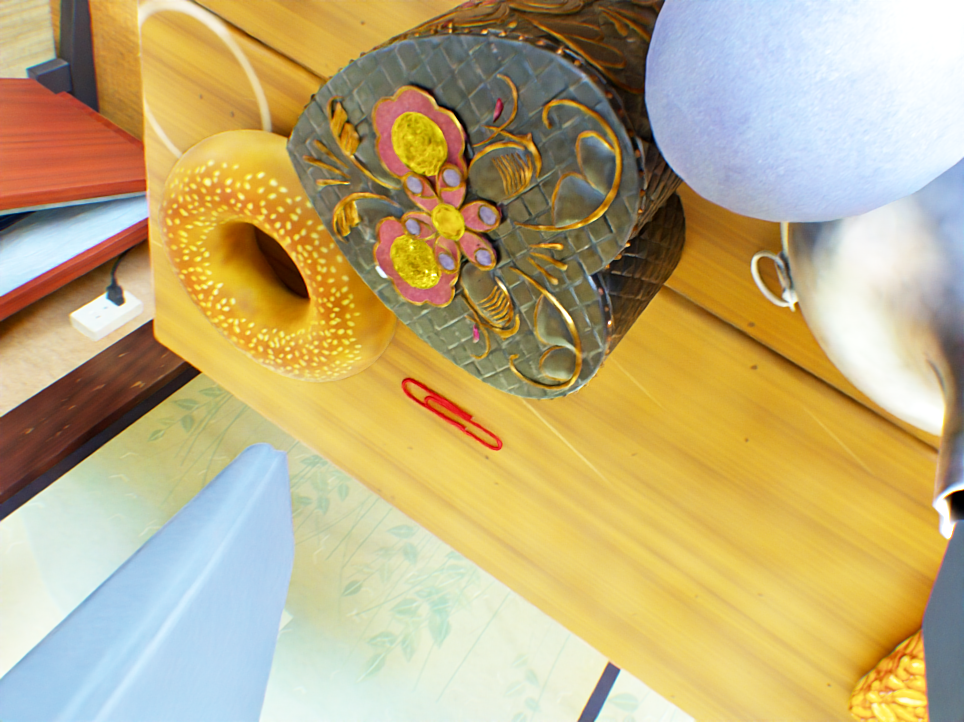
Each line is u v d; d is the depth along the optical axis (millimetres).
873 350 191
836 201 142
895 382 193
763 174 139
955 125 133
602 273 204
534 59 176
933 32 124
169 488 1248
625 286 212
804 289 205
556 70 175
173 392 1360
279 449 1343
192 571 54
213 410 1358
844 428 253
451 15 199
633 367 283
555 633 1259
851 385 244
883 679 285
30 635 1064
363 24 263
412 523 1318
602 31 184
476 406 335
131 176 1260
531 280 209
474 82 186
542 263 205
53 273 1195
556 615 388
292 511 1276
